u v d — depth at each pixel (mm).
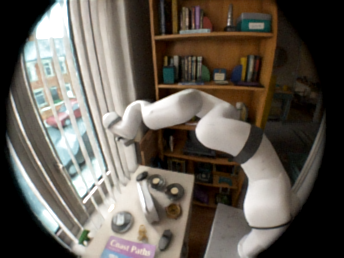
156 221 613
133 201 711
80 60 710
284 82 3056
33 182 586
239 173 1347
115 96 1041
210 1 959
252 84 910
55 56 539
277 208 221
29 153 565
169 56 1171
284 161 2060
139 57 1028
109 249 494
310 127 2960
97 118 829
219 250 455
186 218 619
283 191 244
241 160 301
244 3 897
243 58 970
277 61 2913
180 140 1557
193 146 1370
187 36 878
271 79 1562
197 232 1319
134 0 867
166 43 1187
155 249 485
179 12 956
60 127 610
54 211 692
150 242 530
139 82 1063
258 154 278
